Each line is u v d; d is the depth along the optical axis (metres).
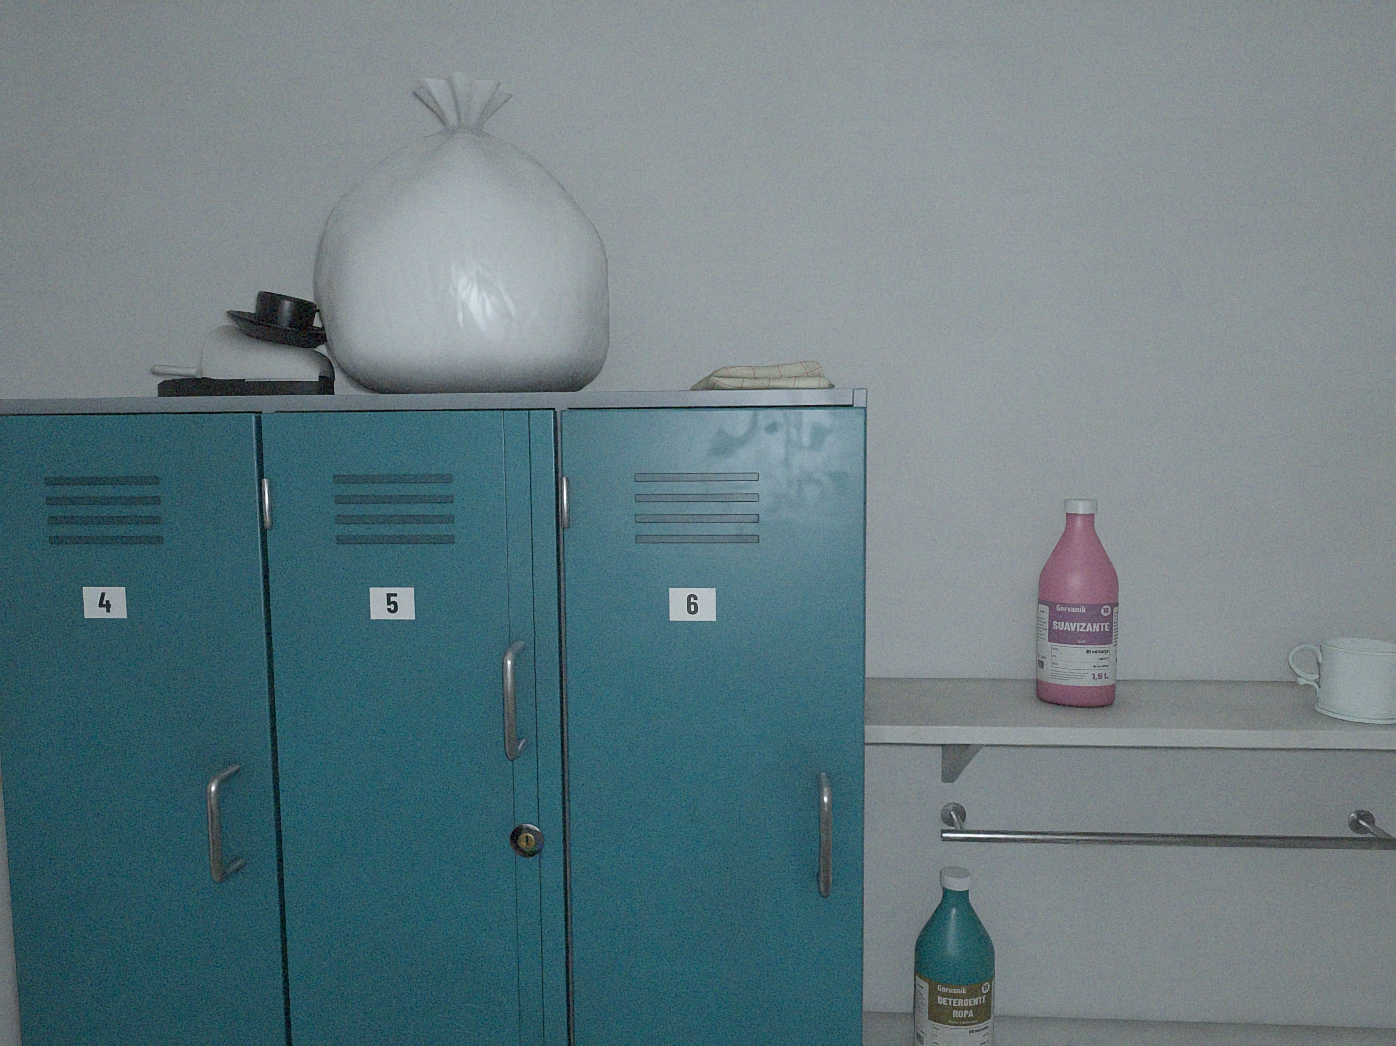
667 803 0.984
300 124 1.397
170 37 1.398
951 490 1.380
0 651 1.019
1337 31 1.291
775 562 0.954
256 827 1.017
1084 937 1.425
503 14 1.363
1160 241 1.330
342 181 1.400
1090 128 1.323
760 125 1.353
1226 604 1.368
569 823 0.994
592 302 1.103
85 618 1.009
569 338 1.080
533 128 1.375
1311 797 1.384
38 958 1.048
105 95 1.413
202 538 0.993
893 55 1.332
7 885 1.537
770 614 0.959
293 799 1.011
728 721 0.972
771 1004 0.996
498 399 0.981
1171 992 1.423
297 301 1.154
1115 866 1.412
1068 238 1.338
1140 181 1.325
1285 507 1.350
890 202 1.350
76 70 1.412
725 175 1.362
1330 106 1.300
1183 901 1.410
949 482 1.379
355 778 1.005
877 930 1.445
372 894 1.015
